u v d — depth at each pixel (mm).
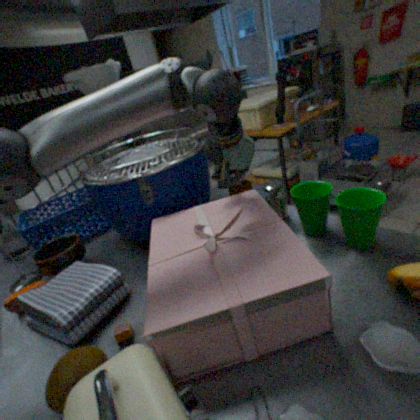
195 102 402
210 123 419
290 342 389
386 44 3436
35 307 497
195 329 343
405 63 3282
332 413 311
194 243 481
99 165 815
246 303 340
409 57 3330
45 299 518
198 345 359
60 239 734
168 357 359
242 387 357
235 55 5612
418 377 327
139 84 390
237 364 386
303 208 565
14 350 522
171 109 423
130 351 265
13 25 4389
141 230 687
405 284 381
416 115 3264
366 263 492
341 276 480
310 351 377
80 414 225
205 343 360
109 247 785
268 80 5351
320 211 558
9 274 790
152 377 238
